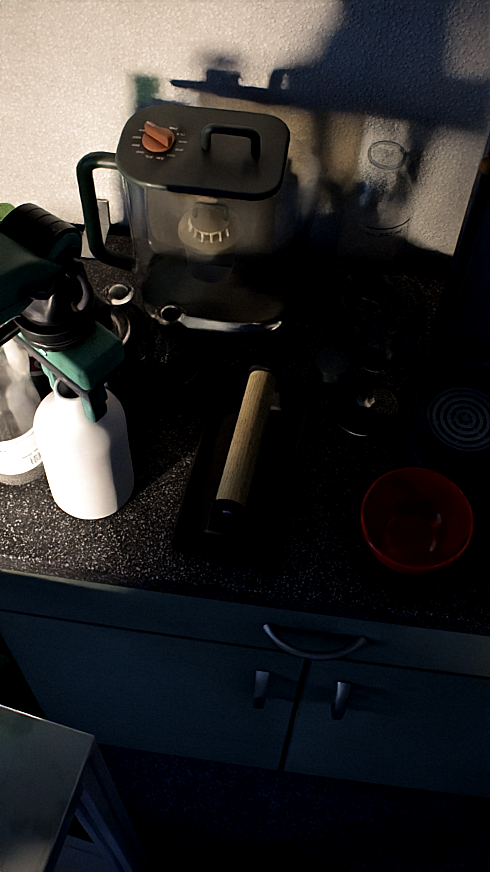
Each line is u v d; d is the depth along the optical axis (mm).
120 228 1308
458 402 1146
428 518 1086
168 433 1148
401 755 1559
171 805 1801
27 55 1086
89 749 930
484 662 1162
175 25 1028
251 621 1149
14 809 900
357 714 1402
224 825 1785
